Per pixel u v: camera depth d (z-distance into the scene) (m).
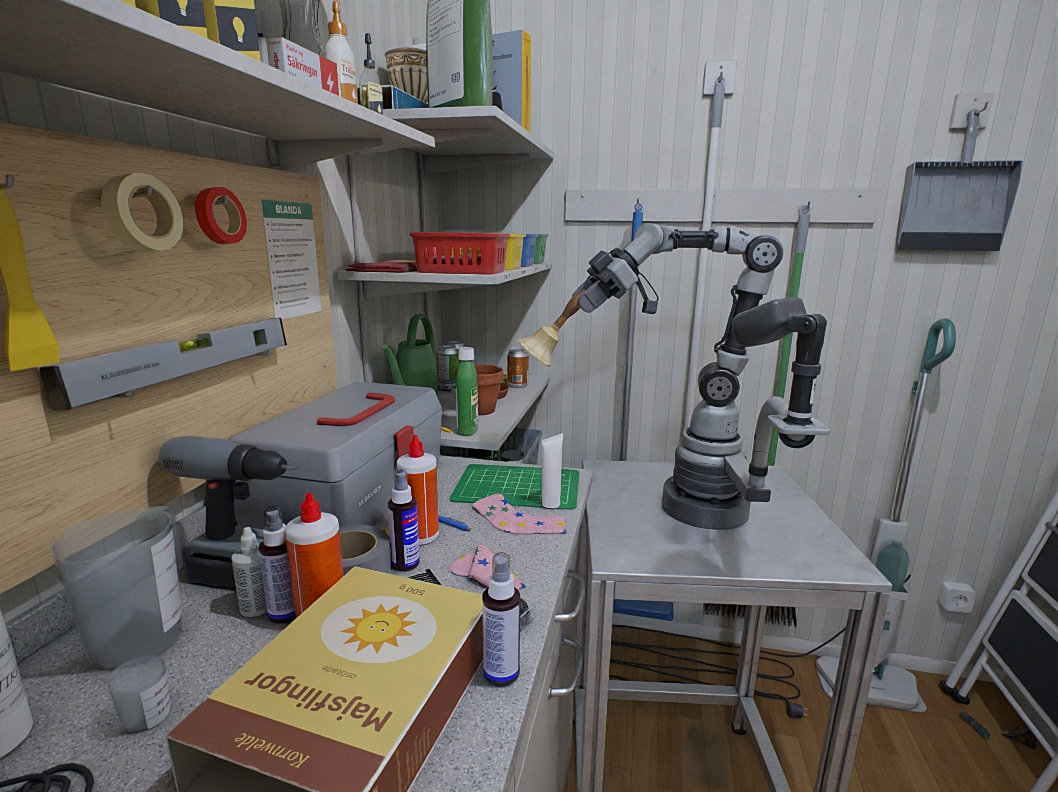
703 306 1.711
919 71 1.443
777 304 0.706
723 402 1.091
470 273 1.199
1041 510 1.662
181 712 0.585
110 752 0.540
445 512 1.011
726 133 1.573
